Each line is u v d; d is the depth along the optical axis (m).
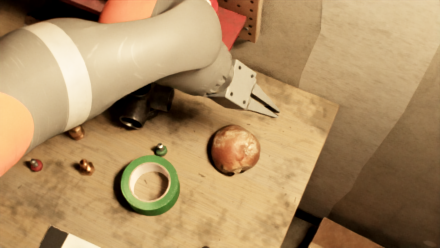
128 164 1.143
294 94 1.211
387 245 1.859
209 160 1.147
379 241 1.859
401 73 1.011
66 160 1.146
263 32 1.097
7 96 0.546
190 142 1.163
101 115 1.190
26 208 1.102
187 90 0.845
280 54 1.139
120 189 1.120
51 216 1.096
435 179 1.305
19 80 0.567
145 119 1.118
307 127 1.178
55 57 0.613
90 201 1.109
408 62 0.974
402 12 0.872
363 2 0.893
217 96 0.900
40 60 0.599
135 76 0.684
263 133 1.172
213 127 1.178
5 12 1.305
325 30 1.002
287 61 1.150
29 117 0.570
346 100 1.178
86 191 1.118
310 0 0.950
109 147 1.159
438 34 0.877
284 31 1.063
